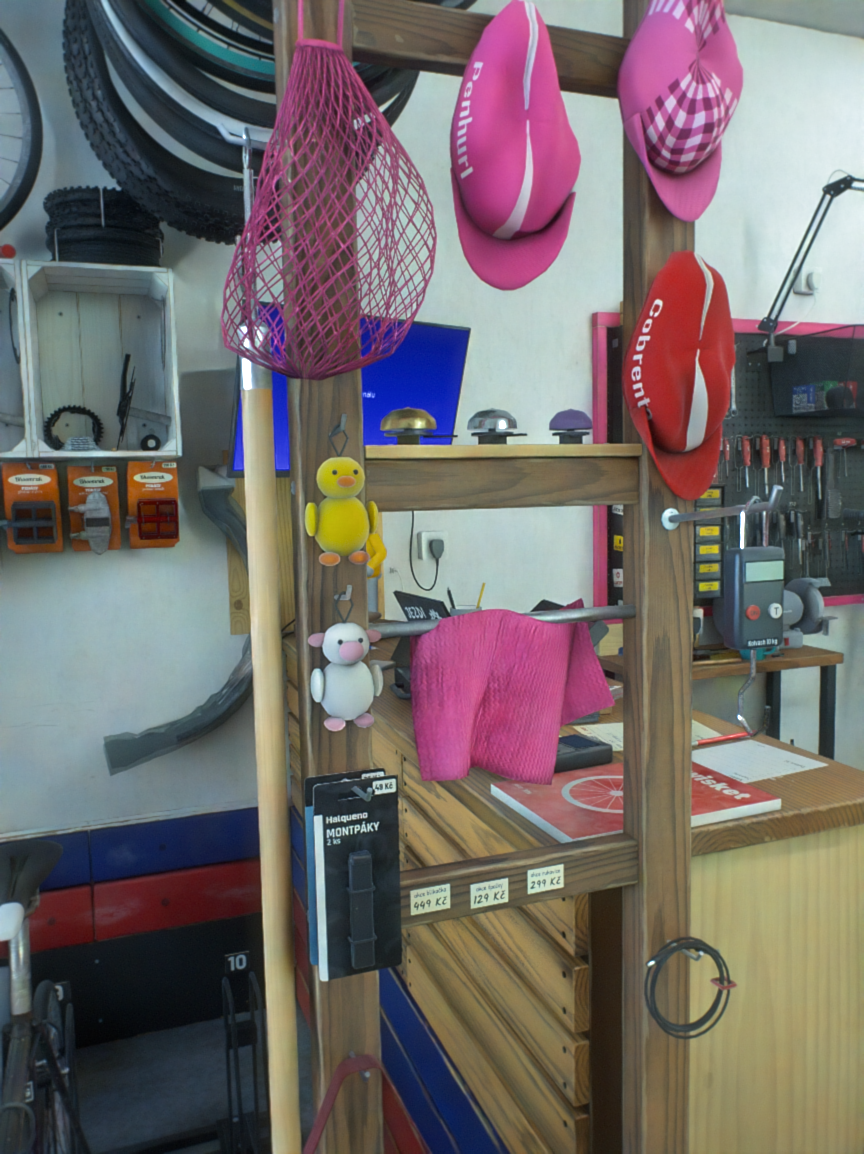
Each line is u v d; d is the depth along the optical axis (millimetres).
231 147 1653
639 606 936
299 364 786
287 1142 853
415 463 838
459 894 892
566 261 2802
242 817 2567
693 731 1487
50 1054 1298
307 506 770
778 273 3075
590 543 2915
